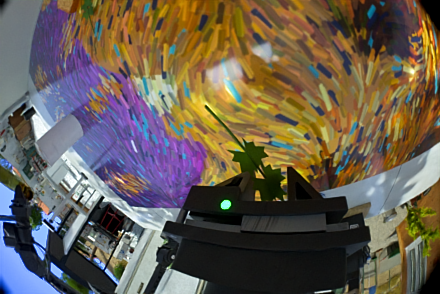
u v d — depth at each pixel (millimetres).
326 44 145
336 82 173
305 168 290
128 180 541
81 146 511
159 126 322
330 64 161
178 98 268
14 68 206
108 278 4049
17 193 162
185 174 405
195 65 222
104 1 156
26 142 3322
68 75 290
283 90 211
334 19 116
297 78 193
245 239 58
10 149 2622
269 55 185
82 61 254
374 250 2508
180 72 235
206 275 52
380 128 177
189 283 1865
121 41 213
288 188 96
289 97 215
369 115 176
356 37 116
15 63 195
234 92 236
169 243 657
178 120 299
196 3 157
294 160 286
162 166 412
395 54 89
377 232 1711
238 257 55
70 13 155
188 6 162
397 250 1584
